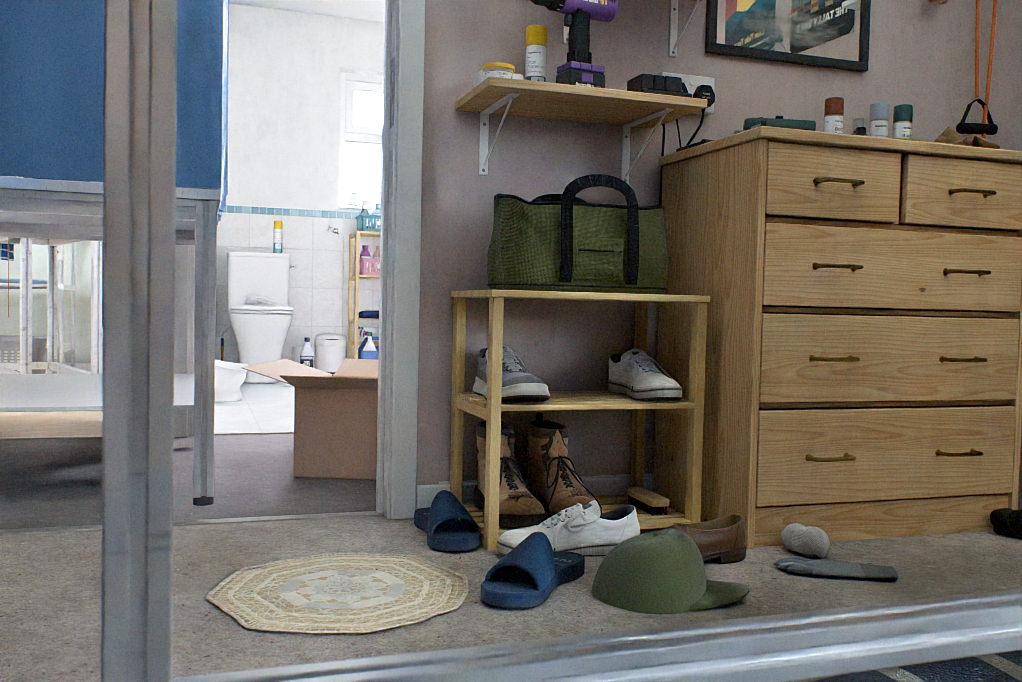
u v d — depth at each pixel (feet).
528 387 6.076
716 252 6.626
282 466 8.979
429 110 6.856
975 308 6.763
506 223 6.311
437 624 4.634
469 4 6.917
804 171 6.240
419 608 4.866
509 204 6.304
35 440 10.247
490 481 6.032
